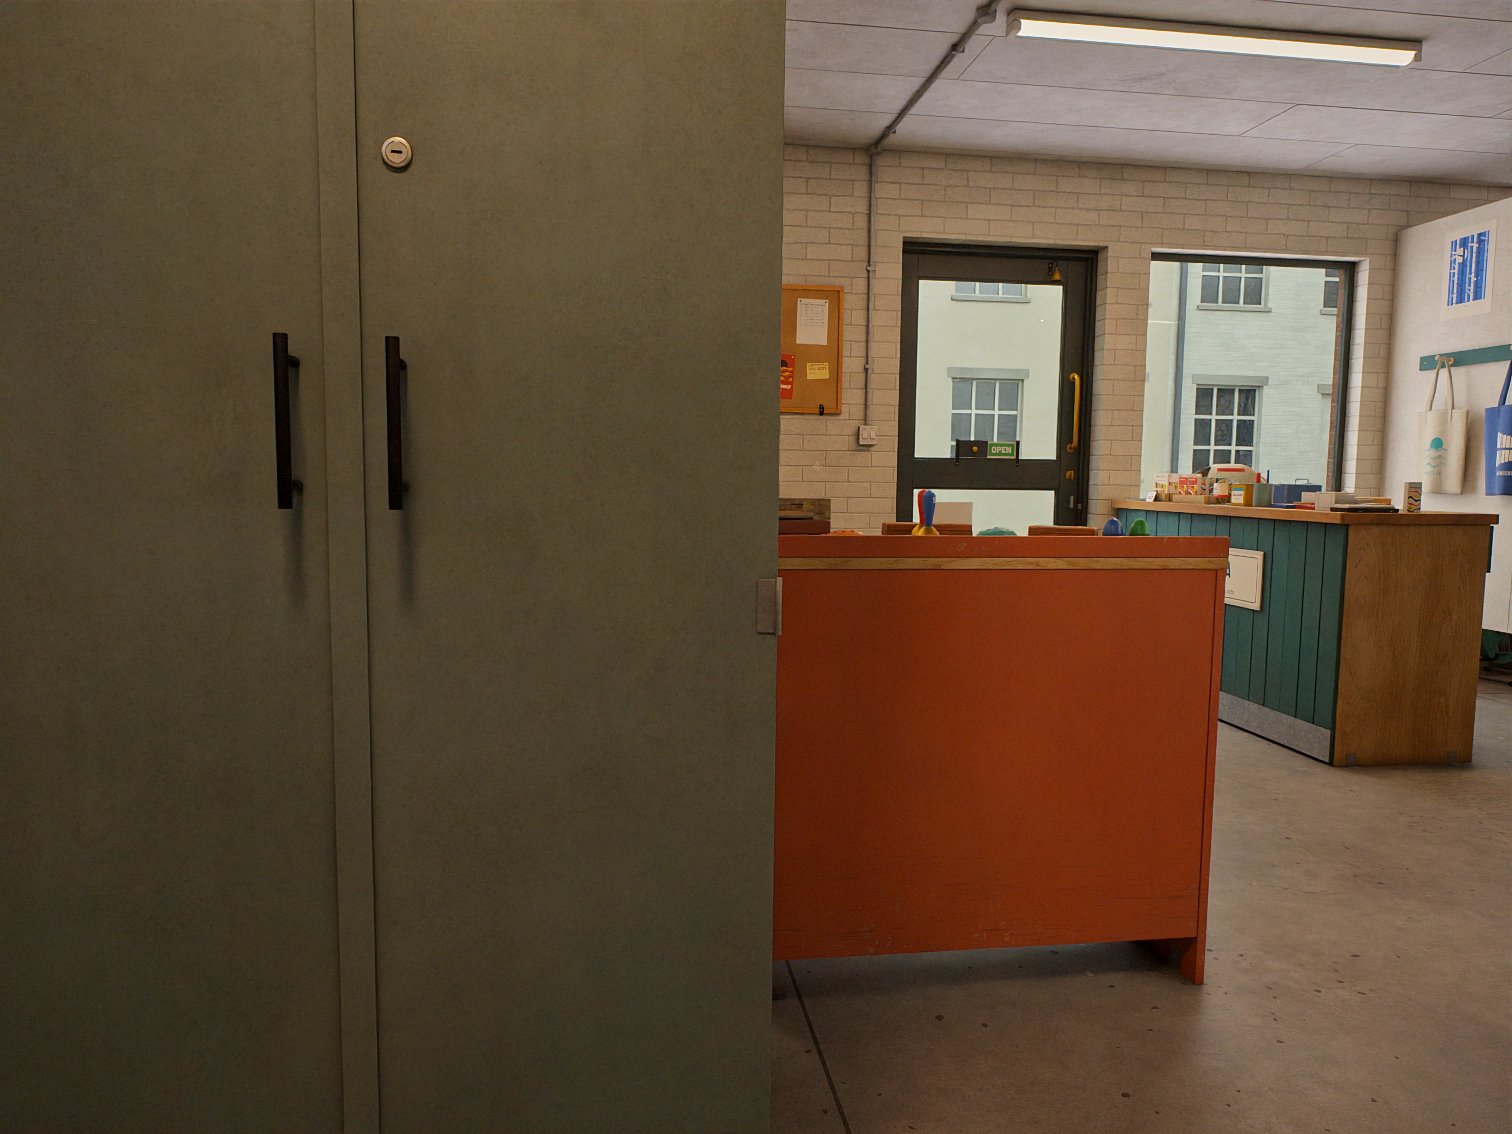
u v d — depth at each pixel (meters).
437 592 0.960
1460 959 2.201
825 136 4.712
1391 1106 1.680
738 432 0.987
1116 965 2.154
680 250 0.963
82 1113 0.958
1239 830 2.991
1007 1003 1.993
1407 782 3.489
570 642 0.982
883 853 1.952
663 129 0.951
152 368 0.907
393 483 0.903
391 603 0.955
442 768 0.976
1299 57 3.764
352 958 0.976
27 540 0.905
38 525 0.905
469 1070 1.007
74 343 0.896
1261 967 2.153
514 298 0.946
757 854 1.029
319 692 0.953
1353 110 4.293
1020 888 2.000
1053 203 5.047
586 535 0.975
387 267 0.927
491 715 0.978
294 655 0.947
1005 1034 1.882
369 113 0.913
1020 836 1.990
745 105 0.959
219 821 0.951
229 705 0.943
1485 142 4.676
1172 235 5.151
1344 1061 1.809
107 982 0.950
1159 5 3.364
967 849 1.976
